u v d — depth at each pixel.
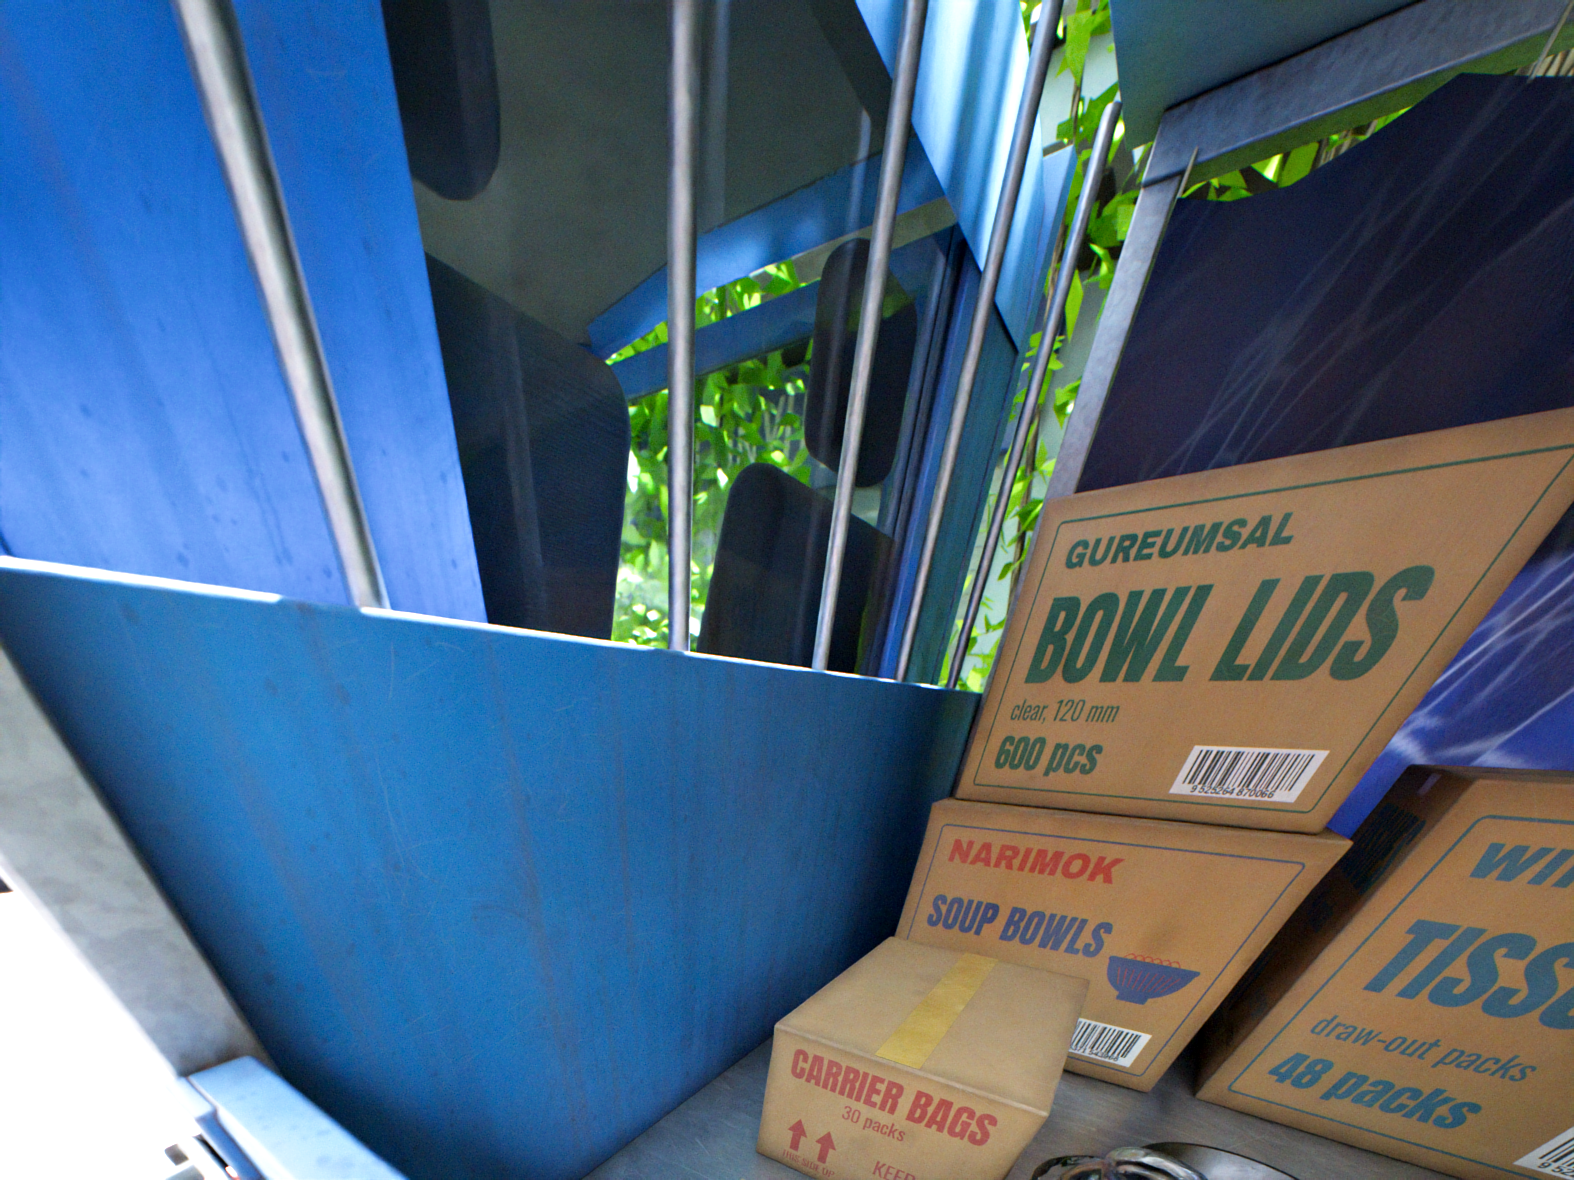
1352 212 0.632
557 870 0.435
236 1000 0.299
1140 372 0.771
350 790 0.300
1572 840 0.519
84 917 0.210
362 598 0.278
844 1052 0.534
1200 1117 0.786
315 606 0.257
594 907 0.485
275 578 0.307
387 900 0.340
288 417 0.285
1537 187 0.580
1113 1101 0.816
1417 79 0.586
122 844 0.210
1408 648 0.512
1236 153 0.665
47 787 0.190
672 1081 0.743
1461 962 0.597
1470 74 0.564
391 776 0.313
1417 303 0.639
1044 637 0.669
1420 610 0.499
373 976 0.354
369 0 0.251
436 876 0.359
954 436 0.642
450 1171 0.484
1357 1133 0.726
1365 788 0.848
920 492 0.780
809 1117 0.611
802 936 0.884
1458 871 0.568
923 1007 0.604
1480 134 0.577
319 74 0.249
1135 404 0.788
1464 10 0.558
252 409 0.275
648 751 0.457
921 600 0.740
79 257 0.224
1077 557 0.620
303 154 0.255
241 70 0.190
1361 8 0.575
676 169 0.310
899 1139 0.551
